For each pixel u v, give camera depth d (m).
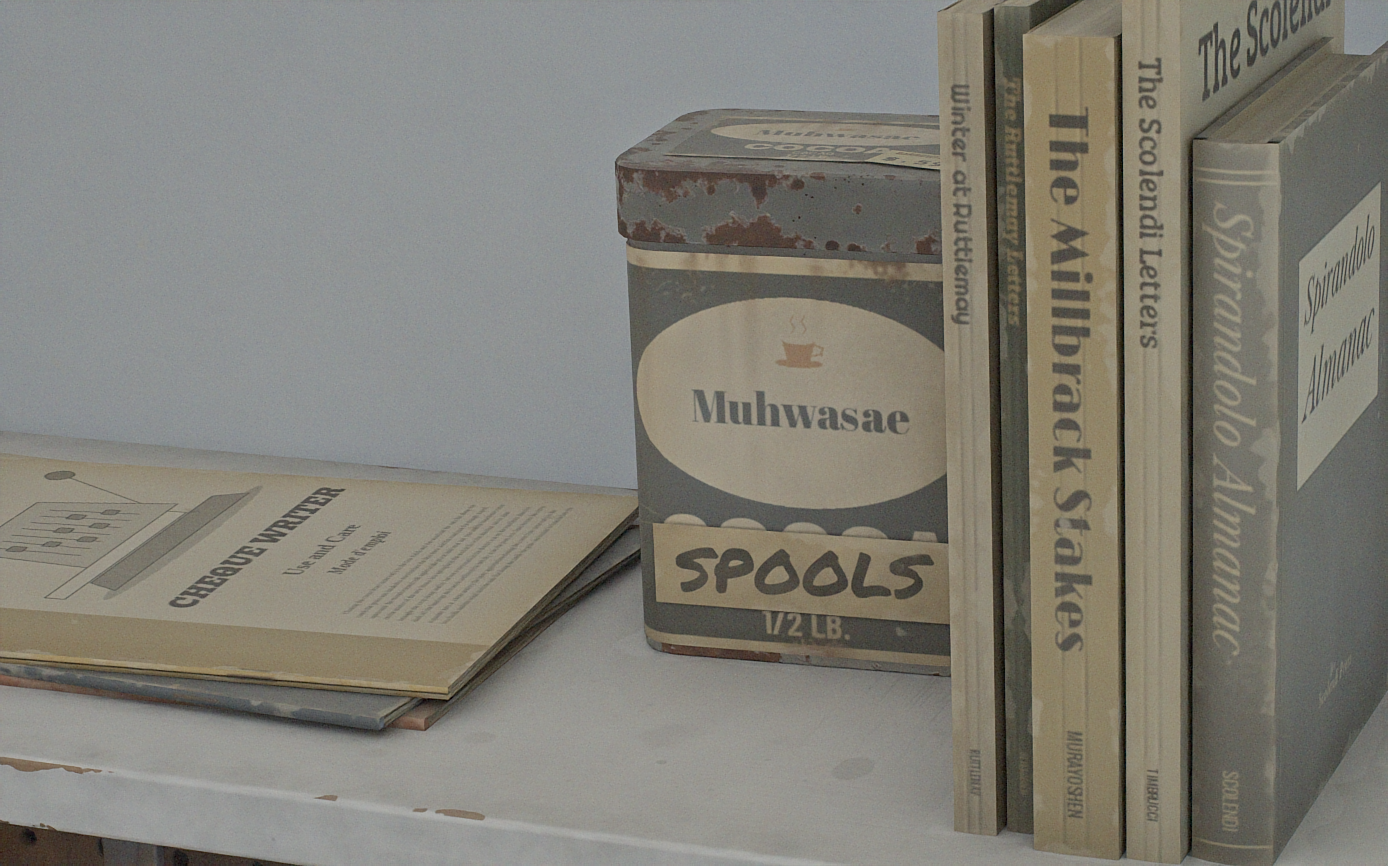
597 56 0.959
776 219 0.821
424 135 0.986
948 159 0.715
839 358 0.828
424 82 0.981
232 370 1.033
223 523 0.946
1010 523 0.737
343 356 1.017
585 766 0.801
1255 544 0.715
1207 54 0.706
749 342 0.834
